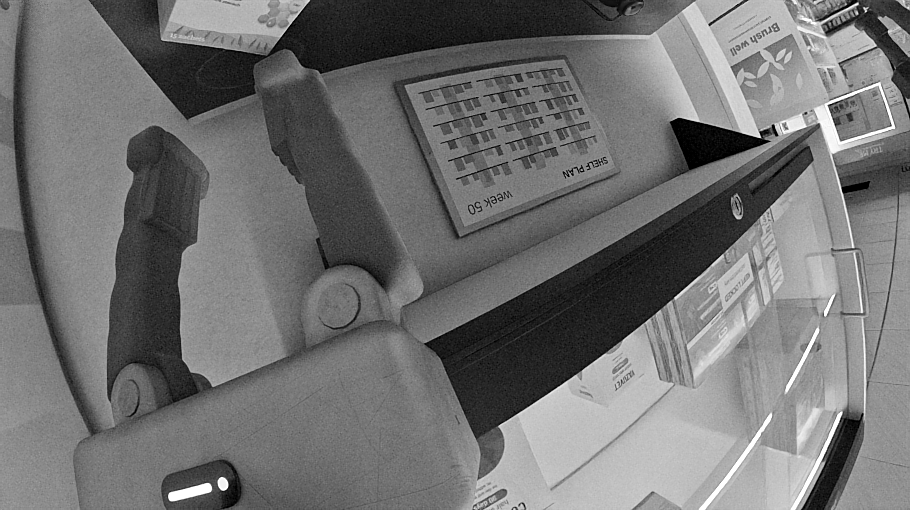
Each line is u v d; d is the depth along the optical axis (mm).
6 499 109
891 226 2247
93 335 271
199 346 319
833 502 344
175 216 90
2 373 154
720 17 1880
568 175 493
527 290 211
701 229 230
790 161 378
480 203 440
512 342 168
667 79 636
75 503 172
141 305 72
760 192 315
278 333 352
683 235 221
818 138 404
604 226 348
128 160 84
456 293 328
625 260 185
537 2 404
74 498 174
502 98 470
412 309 344
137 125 308
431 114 431
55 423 194
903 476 673
